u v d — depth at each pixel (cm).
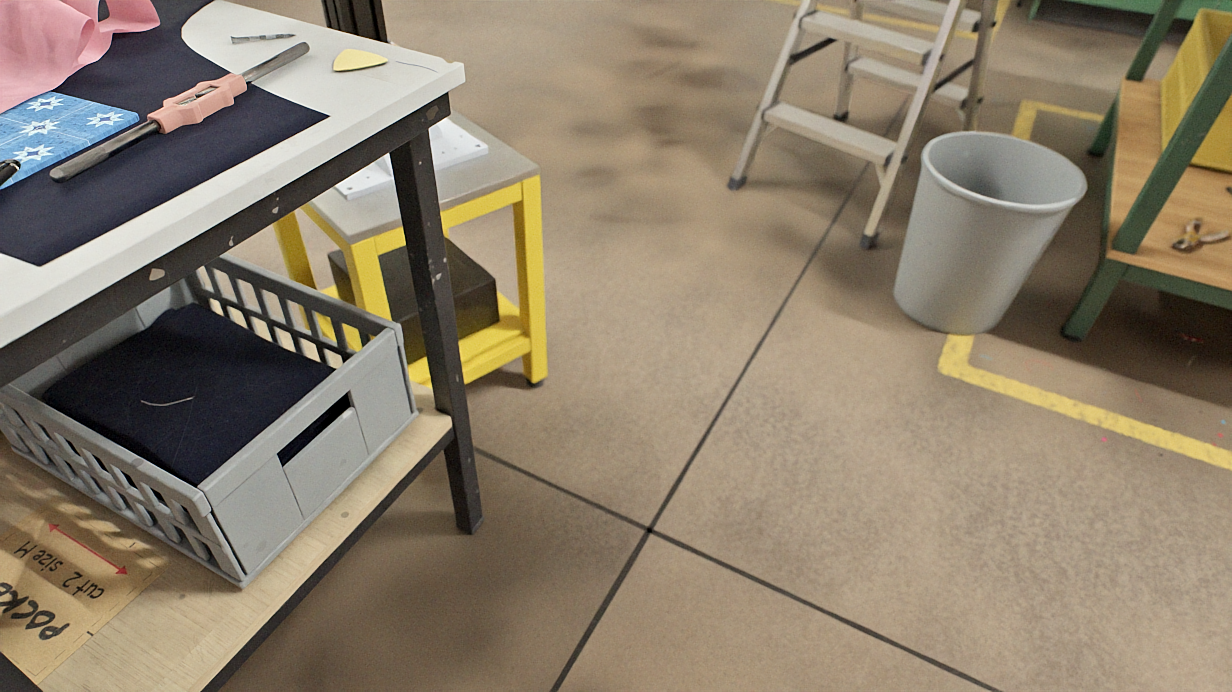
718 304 169.0
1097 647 111.7
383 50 74.6
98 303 49.8
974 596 117.2
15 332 44.7
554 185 205.2
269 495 81.5
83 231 50.0
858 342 160.8
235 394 92.3
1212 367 158.3
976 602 116.5
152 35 75.2
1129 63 282.5
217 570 83.3
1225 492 133.9
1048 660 110.0
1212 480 135.8
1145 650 111.6
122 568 85.2
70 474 91.3
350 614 111.9
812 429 141.9
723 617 113.3
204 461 84.8
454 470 112.7
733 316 166.0
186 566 85.7
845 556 121.7
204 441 87.0
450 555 119.7
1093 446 140.9
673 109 242.5
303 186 61.9
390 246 106.9
